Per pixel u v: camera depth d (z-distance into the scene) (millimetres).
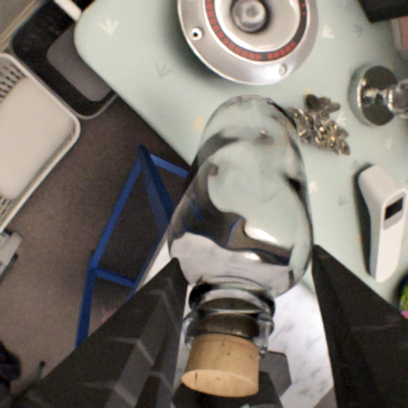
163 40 230
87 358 53
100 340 57
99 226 1151
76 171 1068
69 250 1154
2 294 1145
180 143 260
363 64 272
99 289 1234
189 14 173
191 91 248
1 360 1129
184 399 466
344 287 58
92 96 997
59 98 758
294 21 184
